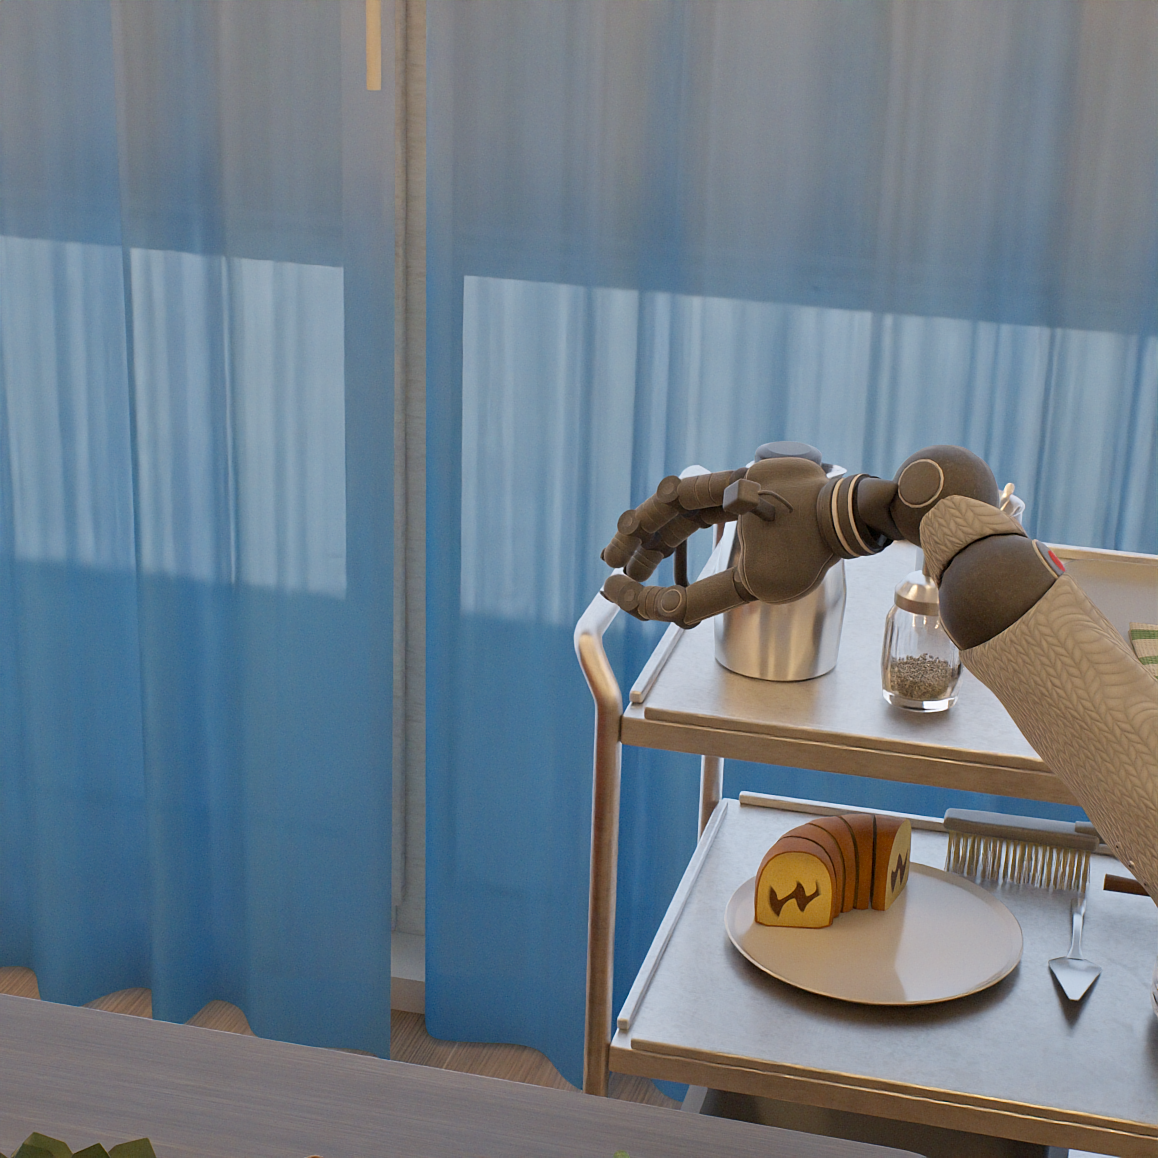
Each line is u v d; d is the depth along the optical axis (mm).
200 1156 1642
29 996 3244
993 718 2115
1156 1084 2186
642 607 1806
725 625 2182
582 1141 1670
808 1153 1665
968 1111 2146
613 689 2096
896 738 2042
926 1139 2555
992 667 1597
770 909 2414
